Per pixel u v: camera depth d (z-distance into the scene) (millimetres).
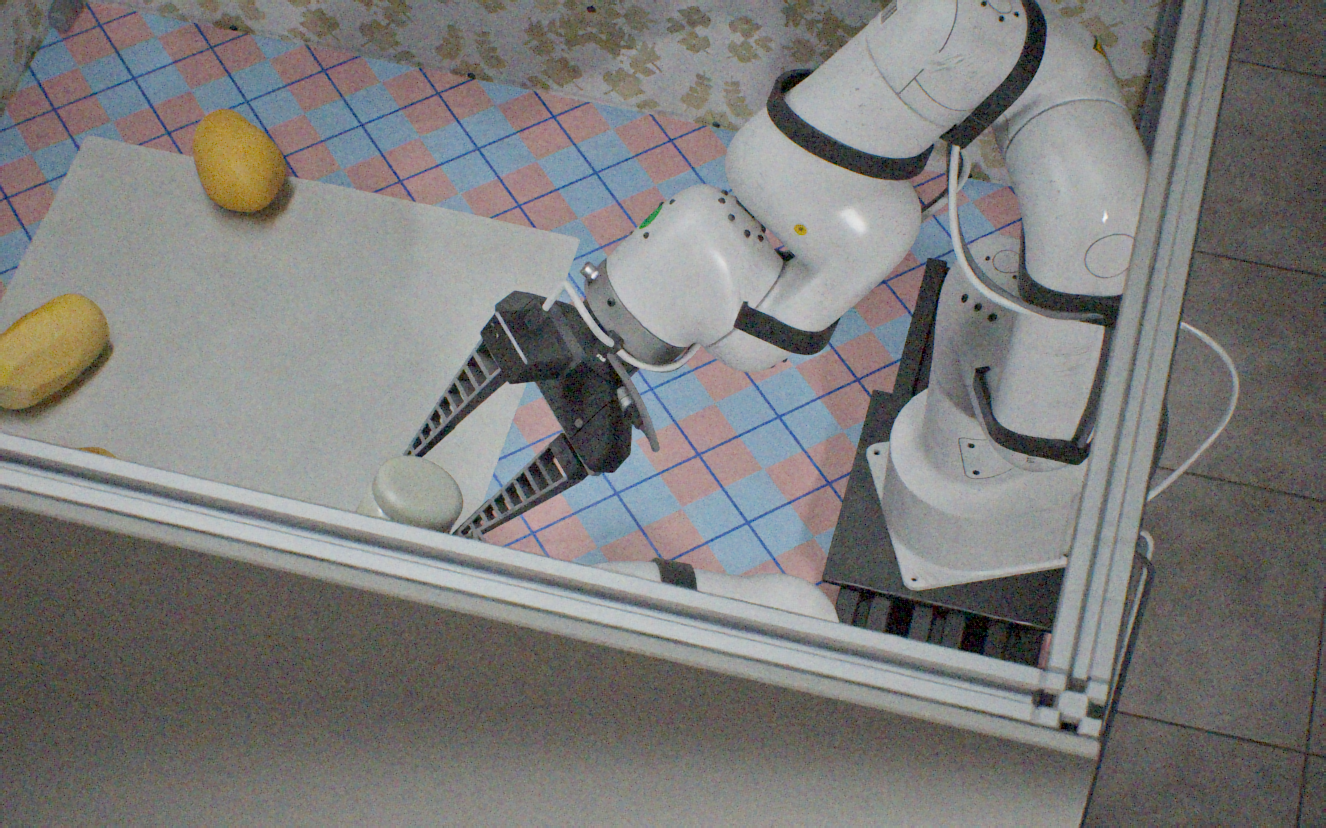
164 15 2339
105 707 915
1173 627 2970
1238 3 952
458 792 895
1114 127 1556
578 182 2228
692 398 2096
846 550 1956
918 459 1910
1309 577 3010
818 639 796
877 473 1991
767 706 797
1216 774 2861
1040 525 1902
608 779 860
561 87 2277
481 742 863
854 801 829
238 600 831
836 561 1951
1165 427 1873
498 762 871
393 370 2110
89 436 2071
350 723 877
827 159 1583
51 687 914
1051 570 1947
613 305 1673
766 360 1679
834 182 1593
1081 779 783
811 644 799
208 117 2201
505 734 854
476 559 812
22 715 937
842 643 795
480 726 855
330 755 899
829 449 2067
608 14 2192
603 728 834
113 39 2324
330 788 918
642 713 820
